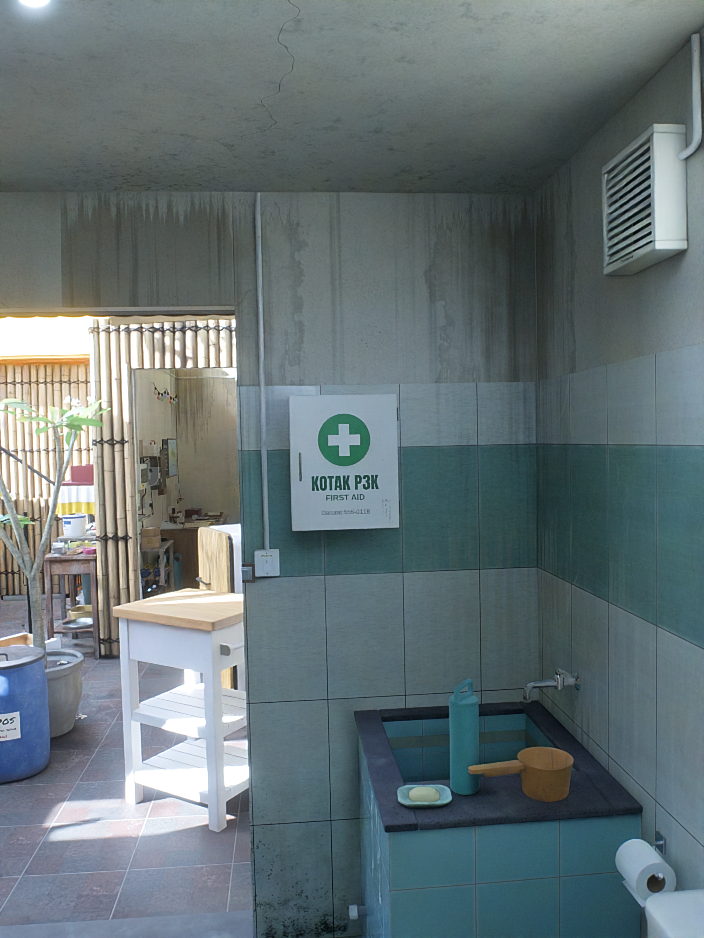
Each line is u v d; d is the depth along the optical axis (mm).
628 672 1804
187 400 9107
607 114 1805
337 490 2242
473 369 2411
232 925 2506
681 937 1229
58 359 8863
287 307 2350
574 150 2035
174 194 2304
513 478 2429
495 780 1891
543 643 2406
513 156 2072
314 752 2407
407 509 2402
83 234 2285
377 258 2369
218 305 2331
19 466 8966
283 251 2341
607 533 1906
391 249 2372
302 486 2232
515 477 2430
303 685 2395
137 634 3325
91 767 3786
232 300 2333
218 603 3409
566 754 1843
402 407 2387
